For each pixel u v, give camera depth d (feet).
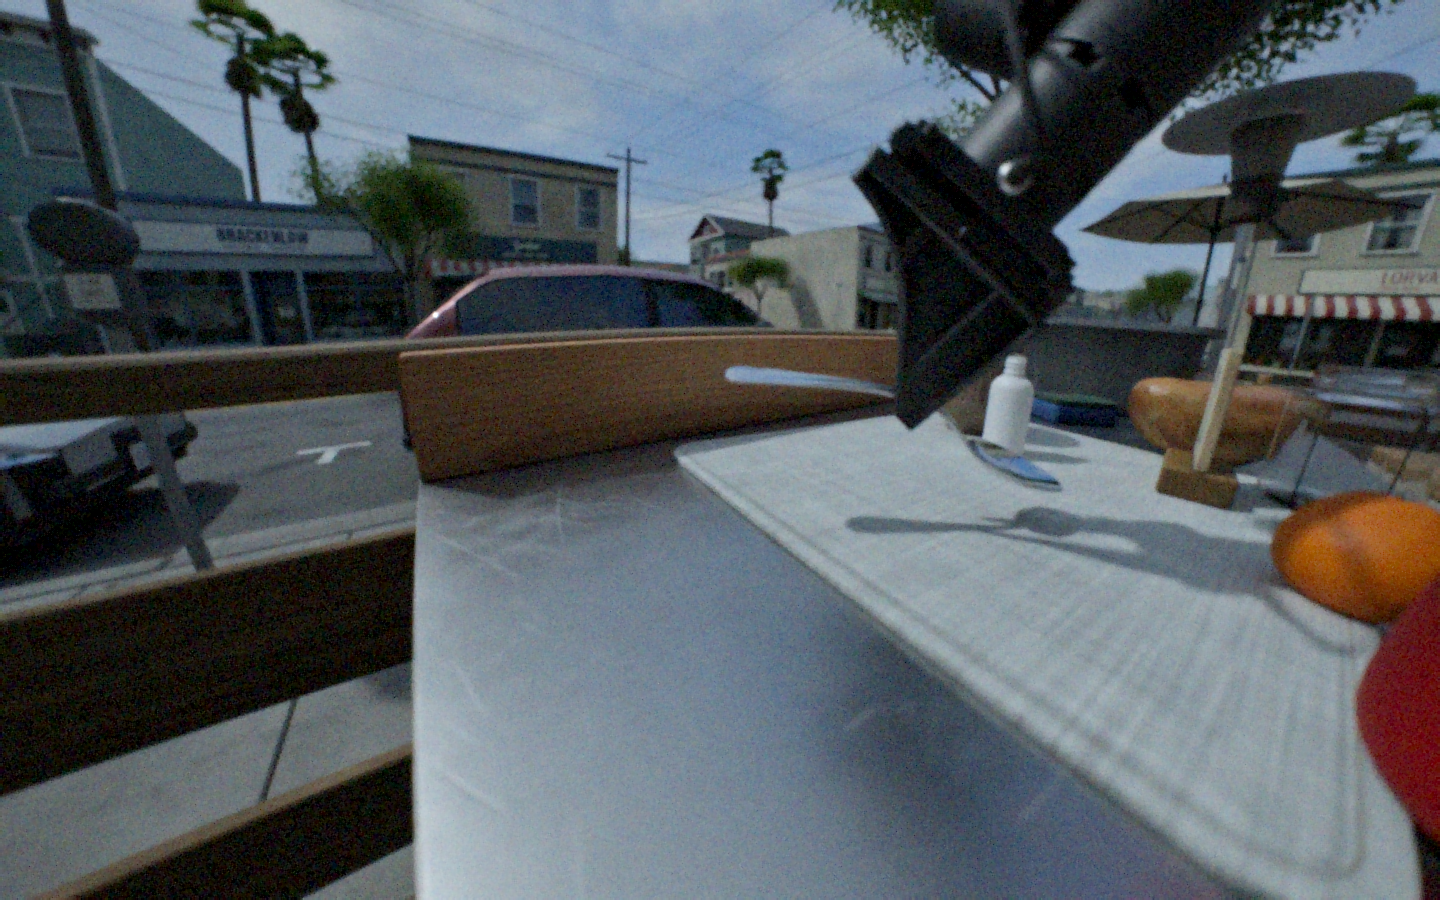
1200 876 0.222
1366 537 0.407
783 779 0.311
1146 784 0.272
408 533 1.143
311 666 1.021
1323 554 0.437
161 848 0.879
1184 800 0.258
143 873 0.836
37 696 0.684
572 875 0.237
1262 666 0.372
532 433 1.006
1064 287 0.455
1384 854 0.209
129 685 0.778
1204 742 0.300
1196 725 0.316
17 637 0.655
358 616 1.081
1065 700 0.356
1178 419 1.047
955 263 0.555
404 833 1.273
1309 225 8.845
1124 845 0.245
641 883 0.236
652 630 0.486
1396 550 0.384
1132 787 0.272
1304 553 0.458
